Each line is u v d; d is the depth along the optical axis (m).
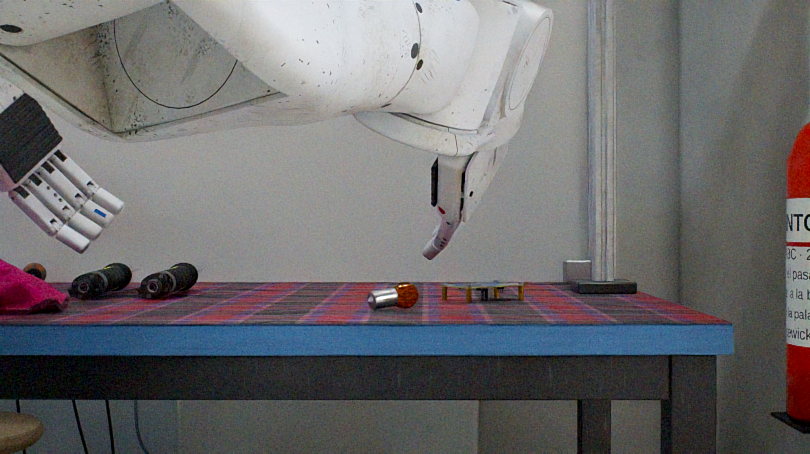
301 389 0.797
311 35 0.416
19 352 0.791
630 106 2.091
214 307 0.937
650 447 2.095
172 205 1.301
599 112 1.111
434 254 0.920
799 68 1.418
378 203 1.297
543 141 1.293
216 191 1.300
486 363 0.795
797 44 1.425
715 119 1.825
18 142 0.988
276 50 0.402
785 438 1.476
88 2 0.387
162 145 1.301
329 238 1.298
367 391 0.797
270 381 0.798
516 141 1.294
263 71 0.408
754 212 1.613
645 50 2.090
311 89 0.426
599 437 1.250
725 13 1.762
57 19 0.400
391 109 0.582
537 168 1.293
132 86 0.461
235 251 1.300
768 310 1.548
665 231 2.092
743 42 1.665
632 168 2.092
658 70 2.090
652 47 2.090
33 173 1.012
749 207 1.637
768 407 1.548
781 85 1.489
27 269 1.238
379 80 0.510
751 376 1.628
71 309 0.919
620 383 0.793
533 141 1.293
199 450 1.460
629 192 2.092
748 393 1.643
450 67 0.592
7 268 0.944
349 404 1.457
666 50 2.090
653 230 2.092
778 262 1.504
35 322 0.802
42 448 2.108
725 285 1.768
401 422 1.456
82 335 0.790
